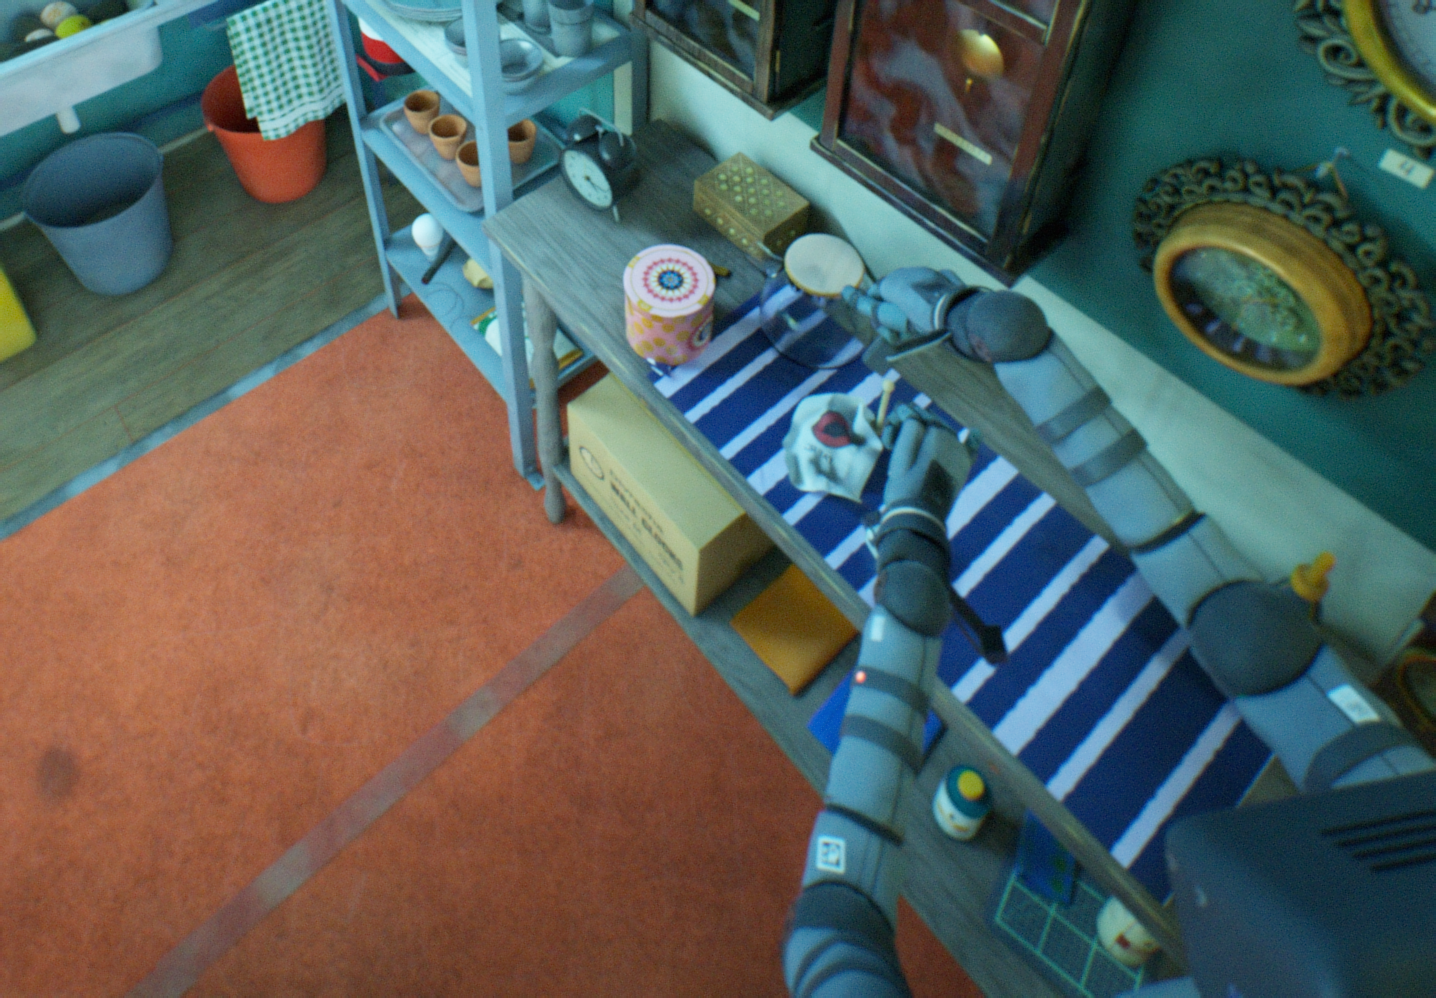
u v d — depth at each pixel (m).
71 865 1.568
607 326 1.358
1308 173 0.884
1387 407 0.908
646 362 1.308
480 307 2.075
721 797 1.600
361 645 1.795
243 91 2.187
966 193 1.146
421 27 1.685
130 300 2.401
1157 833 0.914
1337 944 0.355
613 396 1.704
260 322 2.337
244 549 1.935
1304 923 0.366
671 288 1.284
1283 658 0.721
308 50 2.198
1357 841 0.402
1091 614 1.056
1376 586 0.999
